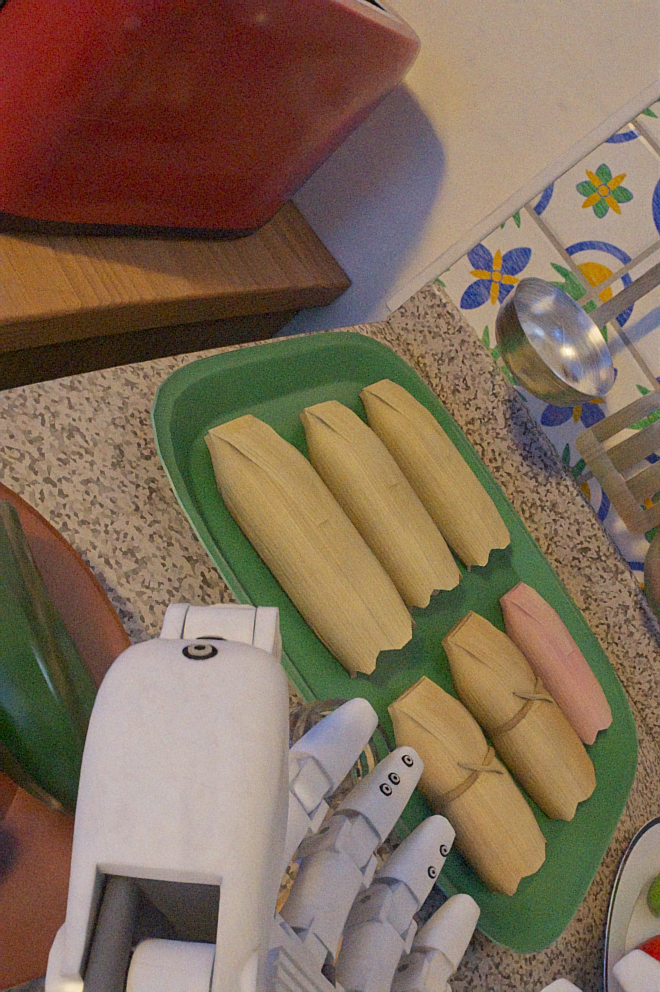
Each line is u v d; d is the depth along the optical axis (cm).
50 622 23.1
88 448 33.7
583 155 48.6
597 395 44.0
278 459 37.0
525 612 47.1
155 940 5.8
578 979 36.2
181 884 6.0
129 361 53.3
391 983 15.6
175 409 36.2
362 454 42.3
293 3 32.3
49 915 20.4
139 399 37.3
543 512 56.5
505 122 51.4
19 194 35.6
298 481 36.8
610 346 51.9
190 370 38.1
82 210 39.0
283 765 7.2
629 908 40.5
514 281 54.4
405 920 16.5
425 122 54.7
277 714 7.3
